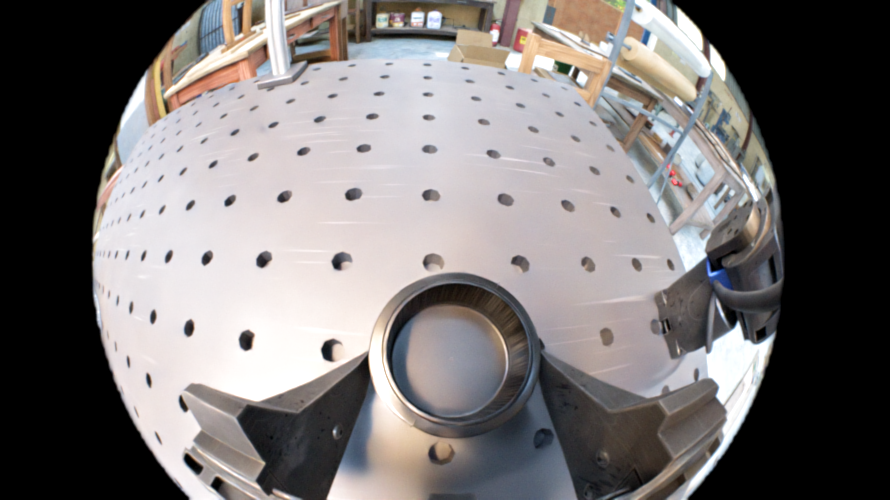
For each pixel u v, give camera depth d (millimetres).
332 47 1805
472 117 244
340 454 81
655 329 153
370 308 140
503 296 120
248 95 260
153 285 121
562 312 150
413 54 2562
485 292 123
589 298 156
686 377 128
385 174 190
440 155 207
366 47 2681
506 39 3079
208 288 131
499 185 196
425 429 91
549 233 179
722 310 93
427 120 233
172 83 611
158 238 141
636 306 156
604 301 156
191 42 1215
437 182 191
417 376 122
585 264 179
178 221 152
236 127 218
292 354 122
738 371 934
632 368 133
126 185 169
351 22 2834
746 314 65
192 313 120
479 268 159
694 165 2422
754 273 54
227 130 216
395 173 192
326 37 2981
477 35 2059
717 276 95
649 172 1908
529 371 103
